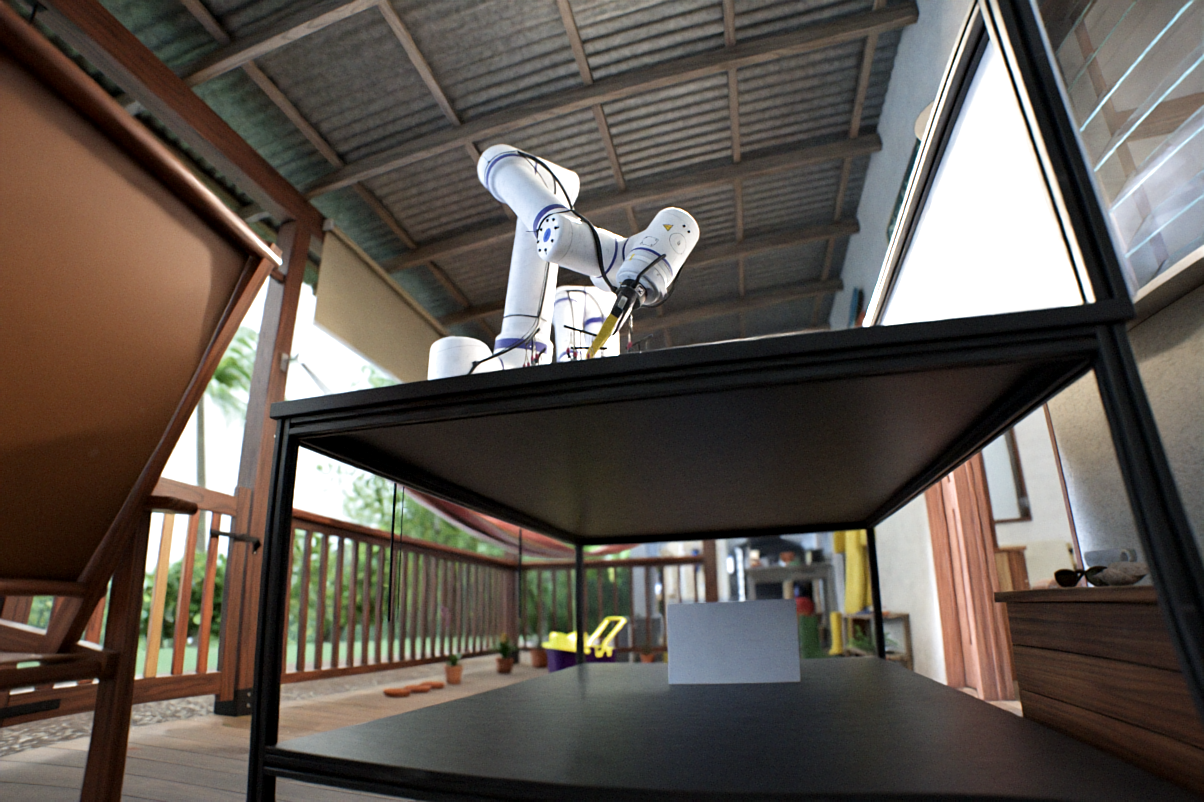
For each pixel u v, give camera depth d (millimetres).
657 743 955
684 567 9186
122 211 691
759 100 2838
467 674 4235
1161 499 620
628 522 2244
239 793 1287
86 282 672
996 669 2267
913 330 741
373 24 2226
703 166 3284
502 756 877
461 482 1545
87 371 709
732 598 8165
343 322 3172
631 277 1144
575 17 2323
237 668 2254
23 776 1373
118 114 631
